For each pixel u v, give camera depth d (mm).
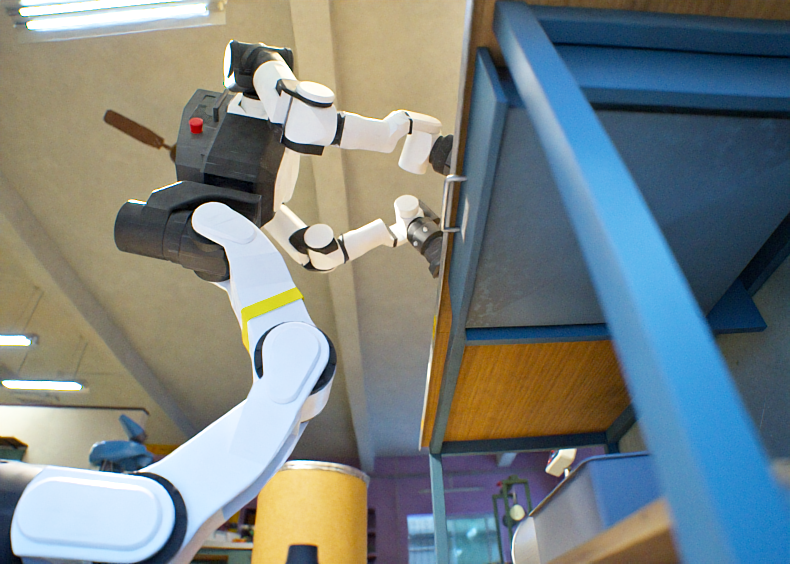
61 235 4422
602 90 510
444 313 1089
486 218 664
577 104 405
